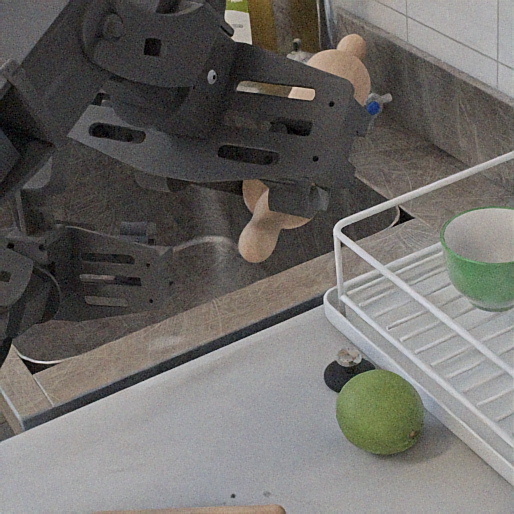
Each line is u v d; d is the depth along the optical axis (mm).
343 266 1139
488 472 897
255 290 1122
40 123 430
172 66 474
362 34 1363
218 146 530
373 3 1336
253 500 898
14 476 946
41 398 1022
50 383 1038
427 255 1114
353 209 1304
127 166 1545
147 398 1008
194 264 1597
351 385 911
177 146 538
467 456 913
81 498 918
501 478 890
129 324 1500
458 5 1197
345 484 902
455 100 1245
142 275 783
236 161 523
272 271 1545
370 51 1360
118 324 1503
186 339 1070
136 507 904
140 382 1049
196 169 531
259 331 1091
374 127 1361
